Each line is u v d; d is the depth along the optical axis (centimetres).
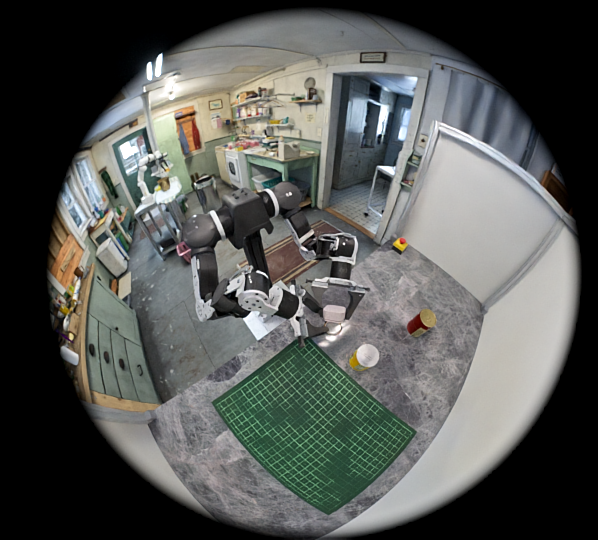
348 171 312.1
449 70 41.7
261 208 48.0
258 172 277.7
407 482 22.4
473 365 49.8
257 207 46.7
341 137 245.3
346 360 57.2
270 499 21.6
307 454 35.1
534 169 40.3
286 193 53.2
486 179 45.0
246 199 43.5
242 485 24.1
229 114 283.3
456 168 54.3
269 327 97.5
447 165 57.0
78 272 51.7
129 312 110.9
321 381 52.0
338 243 43.9
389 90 204.4
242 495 20.9
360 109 213.7
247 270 31.9
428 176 68.2
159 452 22.3
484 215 54.3
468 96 46.9
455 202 64.1
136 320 117.3
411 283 80.7
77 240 75.0
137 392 61.8
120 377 54.2
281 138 209.6
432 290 78.3
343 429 41.1
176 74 61.5
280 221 245.1
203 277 40.2
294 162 193.4
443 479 14.3
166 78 59.9
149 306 143.3
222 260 192.7
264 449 35.1
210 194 225.7
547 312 20.2
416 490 16.6
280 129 225.2
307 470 31.1
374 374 53.7
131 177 207.0
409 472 26.7
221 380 48.9
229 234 46.6
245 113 227.2
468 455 15.9
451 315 68.8
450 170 57.3
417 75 64.5
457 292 77.9
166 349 118.4
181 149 264.8
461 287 80.3
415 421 40.7
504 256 52.6
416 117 97.1
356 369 53.5
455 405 41.0
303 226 59.7
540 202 25.5
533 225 33.0
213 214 41.9
